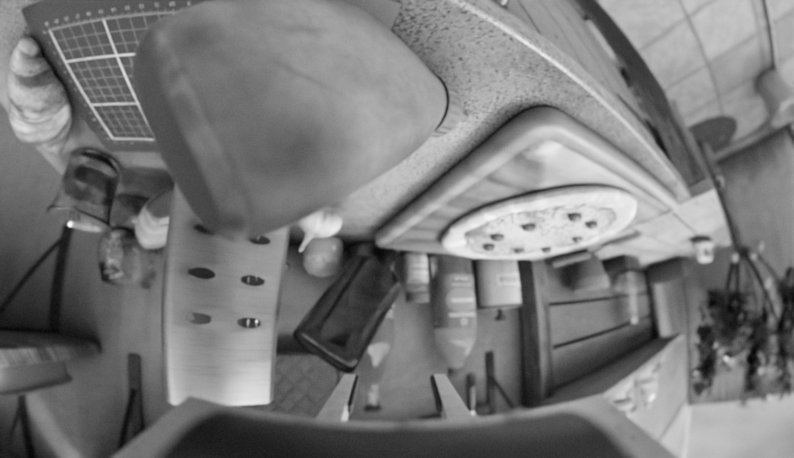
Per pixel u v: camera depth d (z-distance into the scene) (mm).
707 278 1557
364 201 360
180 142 58
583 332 824
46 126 107
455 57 156
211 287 125
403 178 307
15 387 123
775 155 925
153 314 402
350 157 86
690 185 364
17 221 283
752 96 749
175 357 106
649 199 299
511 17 141
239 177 61
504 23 131
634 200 282
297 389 431
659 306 1335
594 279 724
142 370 363
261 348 136
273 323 145
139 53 51
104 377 321
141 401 343
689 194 331
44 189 332
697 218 459
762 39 405
